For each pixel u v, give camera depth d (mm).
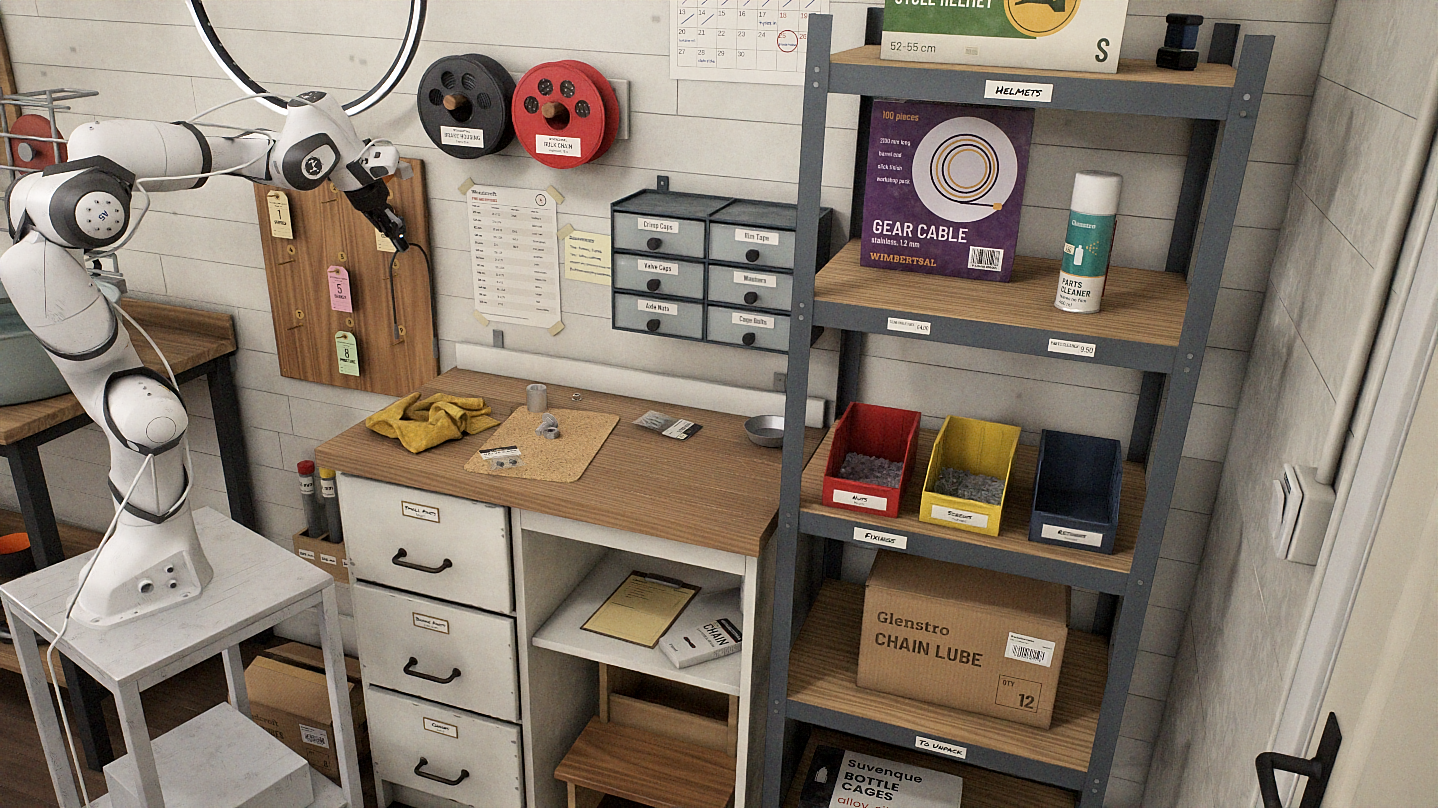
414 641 2061
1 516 3011
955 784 2039
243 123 2319
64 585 1798
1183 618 2014
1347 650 1042
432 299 2167
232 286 2501
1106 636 2052
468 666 2037
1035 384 1943
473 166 2168
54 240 1524
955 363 1980
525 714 2058
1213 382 1838
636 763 2148
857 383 2036
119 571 1703
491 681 2031
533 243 2184
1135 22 1677
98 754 2369
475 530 1905
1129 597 1564
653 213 1898
